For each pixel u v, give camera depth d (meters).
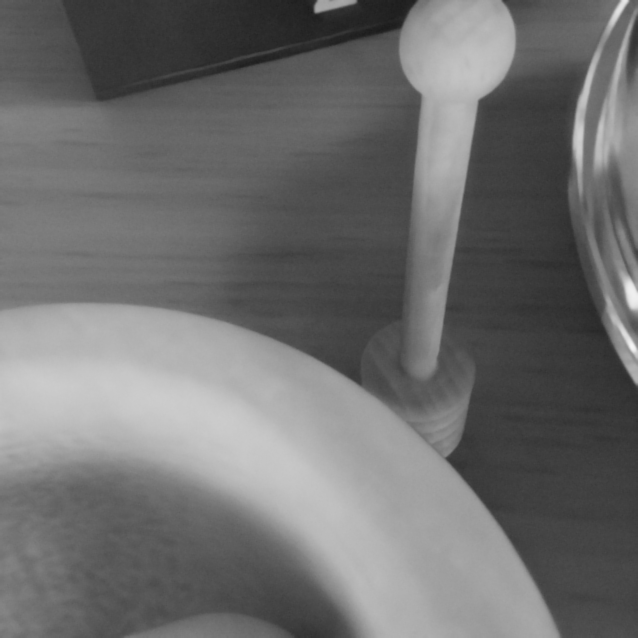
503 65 0.104
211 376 0.110
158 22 0.228
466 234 0.219
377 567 0.100
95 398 0.113
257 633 0.123
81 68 0.251
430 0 0.103
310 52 0.249
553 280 0.212
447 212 0.129
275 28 0.239
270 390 0.109
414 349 0.163
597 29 0.245
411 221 0.135
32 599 0.149
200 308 0.214
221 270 0.219
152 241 0.224
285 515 0.111
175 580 0.148
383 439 0.106
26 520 0.139
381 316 0.210
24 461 0.123
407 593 0.098
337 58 0.247
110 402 0.112
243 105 0.242
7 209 0.231
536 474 0.191
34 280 0.221
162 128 0.240
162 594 0.150
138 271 0.220
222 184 0.230
